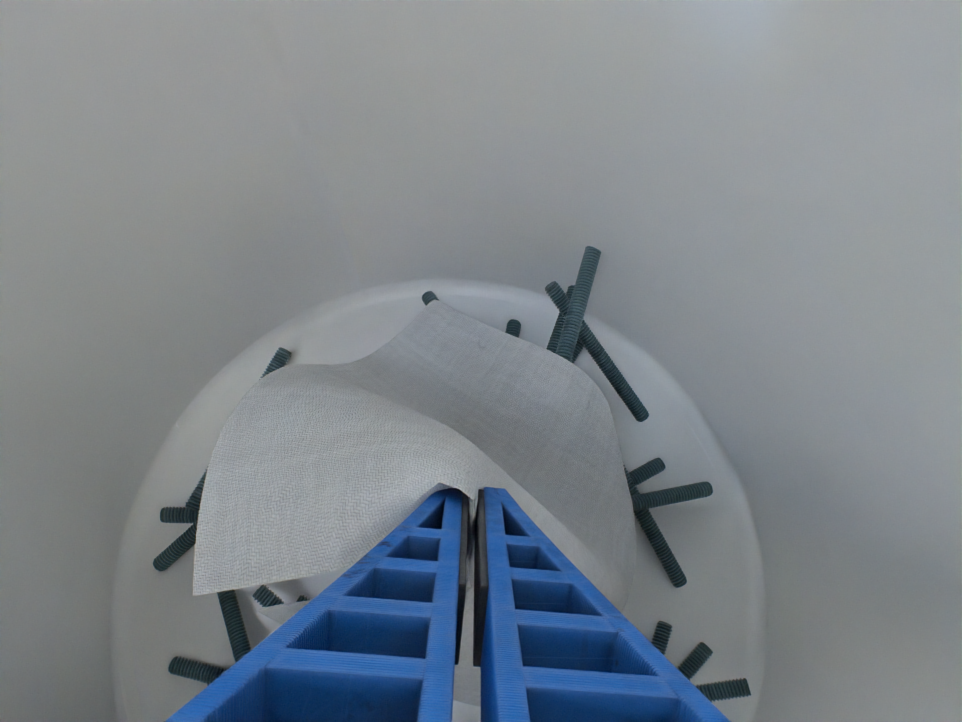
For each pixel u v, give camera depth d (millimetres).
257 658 61
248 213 207
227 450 136
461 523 102
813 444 221
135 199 176
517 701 59
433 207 235
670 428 282
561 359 223
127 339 212
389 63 170
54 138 147
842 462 210
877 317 175
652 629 259
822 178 162
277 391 151
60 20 129
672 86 164
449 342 248
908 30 125
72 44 134
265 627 251
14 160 144
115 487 241
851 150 151
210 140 174
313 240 237
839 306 184
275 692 61
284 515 120
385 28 159
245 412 145
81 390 206
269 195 205
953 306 154
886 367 180
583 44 161
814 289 188
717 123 168
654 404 284
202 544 127
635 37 155
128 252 188
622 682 63
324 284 268
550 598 84
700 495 260
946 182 140
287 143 188
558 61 168
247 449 134
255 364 278
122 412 230
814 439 220
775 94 152
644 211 211
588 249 242
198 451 267
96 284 187
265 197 205
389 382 231
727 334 234
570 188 215
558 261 260
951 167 137
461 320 252
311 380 161
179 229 195
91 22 132
